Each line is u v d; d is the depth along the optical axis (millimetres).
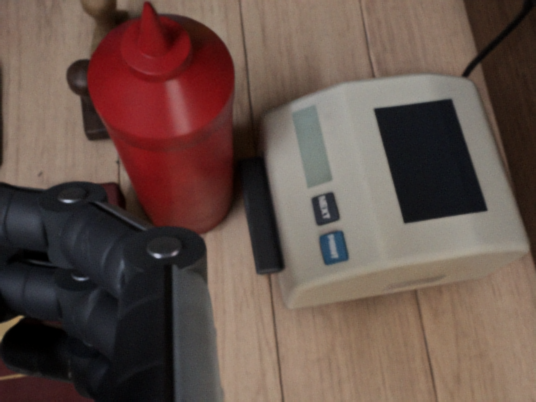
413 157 373
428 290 465
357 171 370
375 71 535
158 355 90
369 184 365
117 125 295
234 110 511
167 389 85
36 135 490
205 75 296
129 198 476
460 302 464
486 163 388
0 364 373
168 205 394
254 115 511
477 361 448
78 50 521
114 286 120
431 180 368
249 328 445
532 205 473
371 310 457
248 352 439
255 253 406
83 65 434
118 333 101
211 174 367
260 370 435
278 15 550
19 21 528
